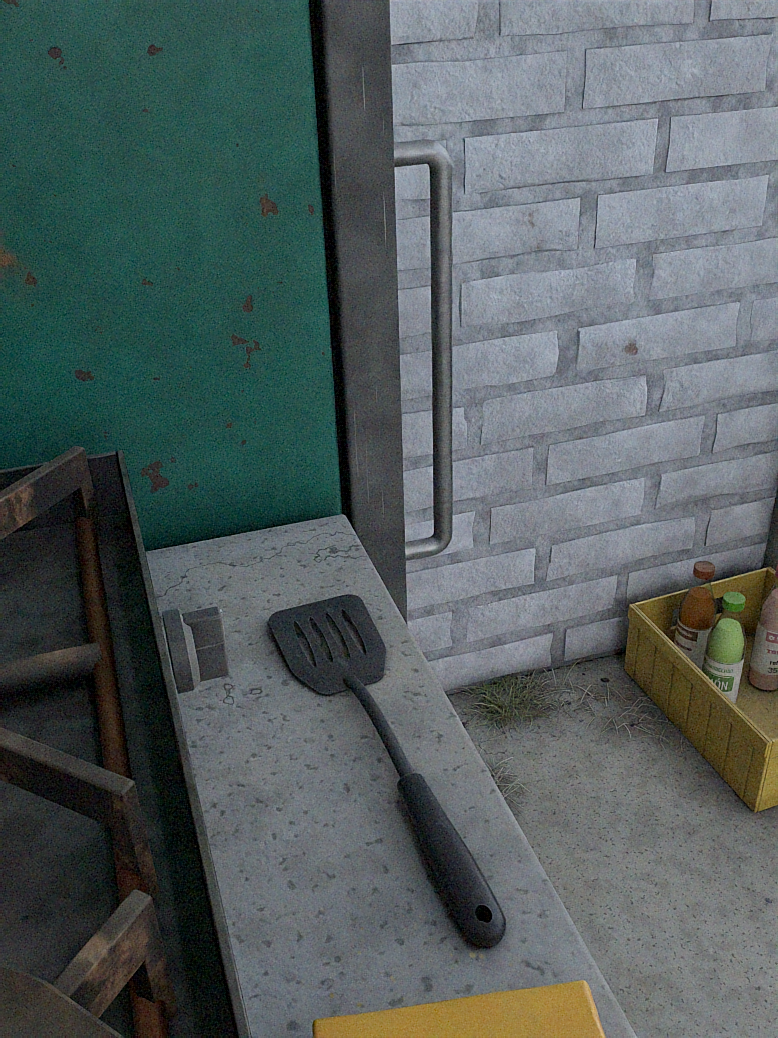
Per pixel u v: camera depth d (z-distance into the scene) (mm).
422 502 1571
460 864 470
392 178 681
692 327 1566
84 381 683
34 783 391
